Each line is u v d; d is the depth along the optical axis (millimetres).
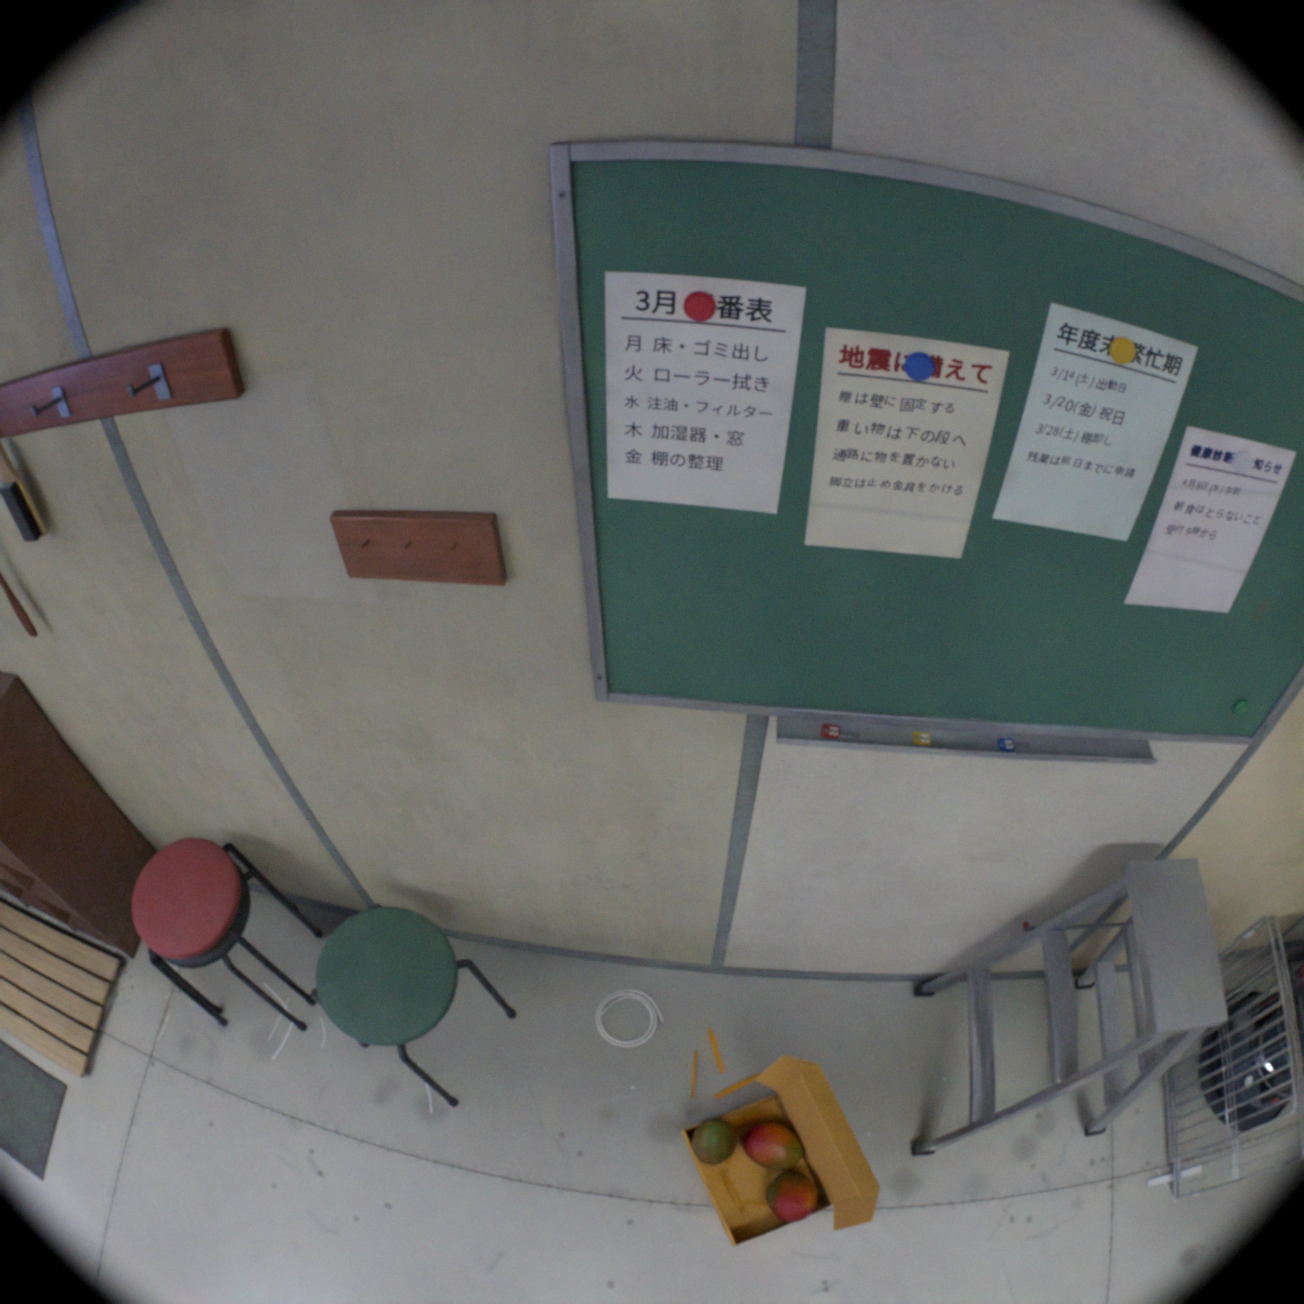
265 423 798
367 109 524
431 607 990
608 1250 1306
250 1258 1185
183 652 1150
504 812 1347
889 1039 1653
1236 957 1640
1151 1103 1397
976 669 925
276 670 1142
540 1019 1727
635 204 577
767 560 849
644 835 1338
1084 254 529
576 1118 1545
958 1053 1604
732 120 518
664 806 1260
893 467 737
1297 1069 921
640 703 1047
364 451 818
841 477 756
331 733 1249
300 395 767
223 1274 1132
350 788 1378
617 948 1759
